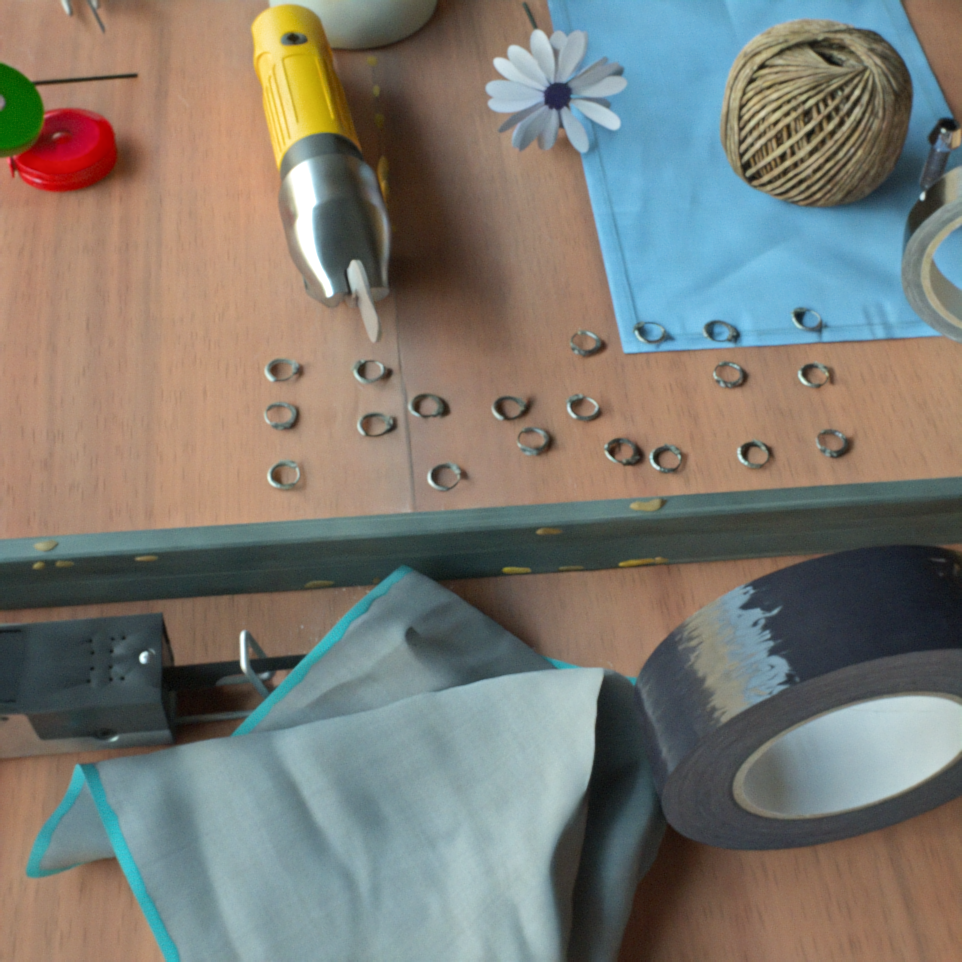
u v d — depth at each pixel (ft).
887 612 1.470
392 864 1.694
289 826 1.715
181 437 2.132
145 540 1.882
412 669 1.816
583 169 2.504
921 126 2.591
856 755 1.743
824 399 2.207
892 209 2.459
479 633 1.879
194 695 1.879
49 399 2.168
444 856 1.694
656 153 2.528
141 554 1.877
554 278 2.345
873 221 2.439
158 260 2.347
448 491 2.085
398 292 2.318
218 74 2.633
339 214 2.167
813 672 1.449
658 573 2.011
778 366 2.244
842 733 1.762
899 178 2.506
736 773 1.582
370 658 1.810
